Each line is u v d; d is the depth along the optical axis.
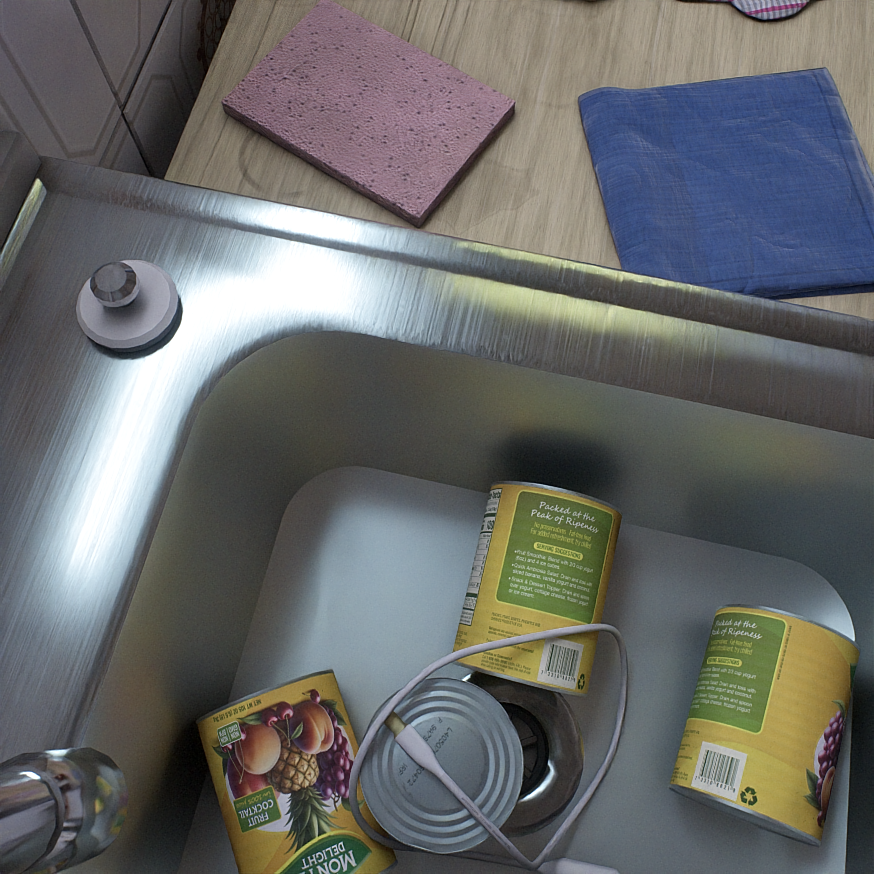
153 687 0.393
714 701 0.445
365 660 0.506
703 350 0.405
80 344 0.403
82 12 0.470
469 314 0.410
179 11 0.582
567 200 0.554
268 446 0.474
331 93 0.569
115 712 0.359
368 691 0.499
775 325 0.406
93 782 0.171
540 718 0.495
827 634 0.440
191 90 0.628
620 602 0.519
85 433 0.387
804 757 0.419
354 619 0.514
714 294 0.411
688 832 0.474
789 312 0.408
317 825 0.406
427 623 0.514
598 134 0.561
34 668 0.350
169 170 0.559
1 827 0.148
